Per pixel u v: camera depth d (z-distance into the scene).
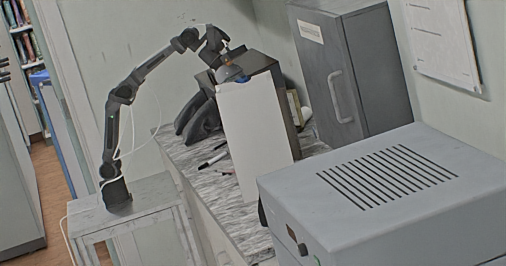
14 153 5.341
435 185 1.912
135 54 3.767
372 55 2.443
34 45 7.642
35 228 5.468
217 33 2.971
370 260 1.776
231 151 2.691
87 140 3.780
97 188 3.936
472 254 1.832
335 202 1.966
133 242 3.925
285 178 2.186
